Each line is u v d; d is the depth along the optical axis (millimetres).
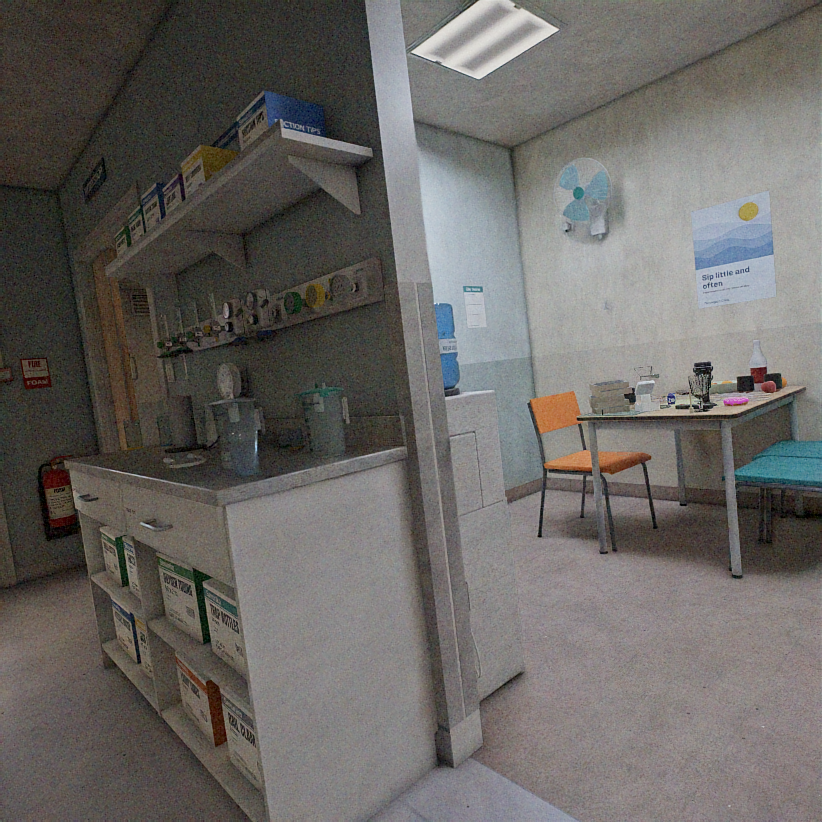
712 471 3538
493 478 1809
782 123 3029
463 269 3926
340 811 1302
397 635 1431
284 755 1209
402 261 1414
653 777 1382
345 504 1333
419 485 1442
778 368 3196
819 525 2976
